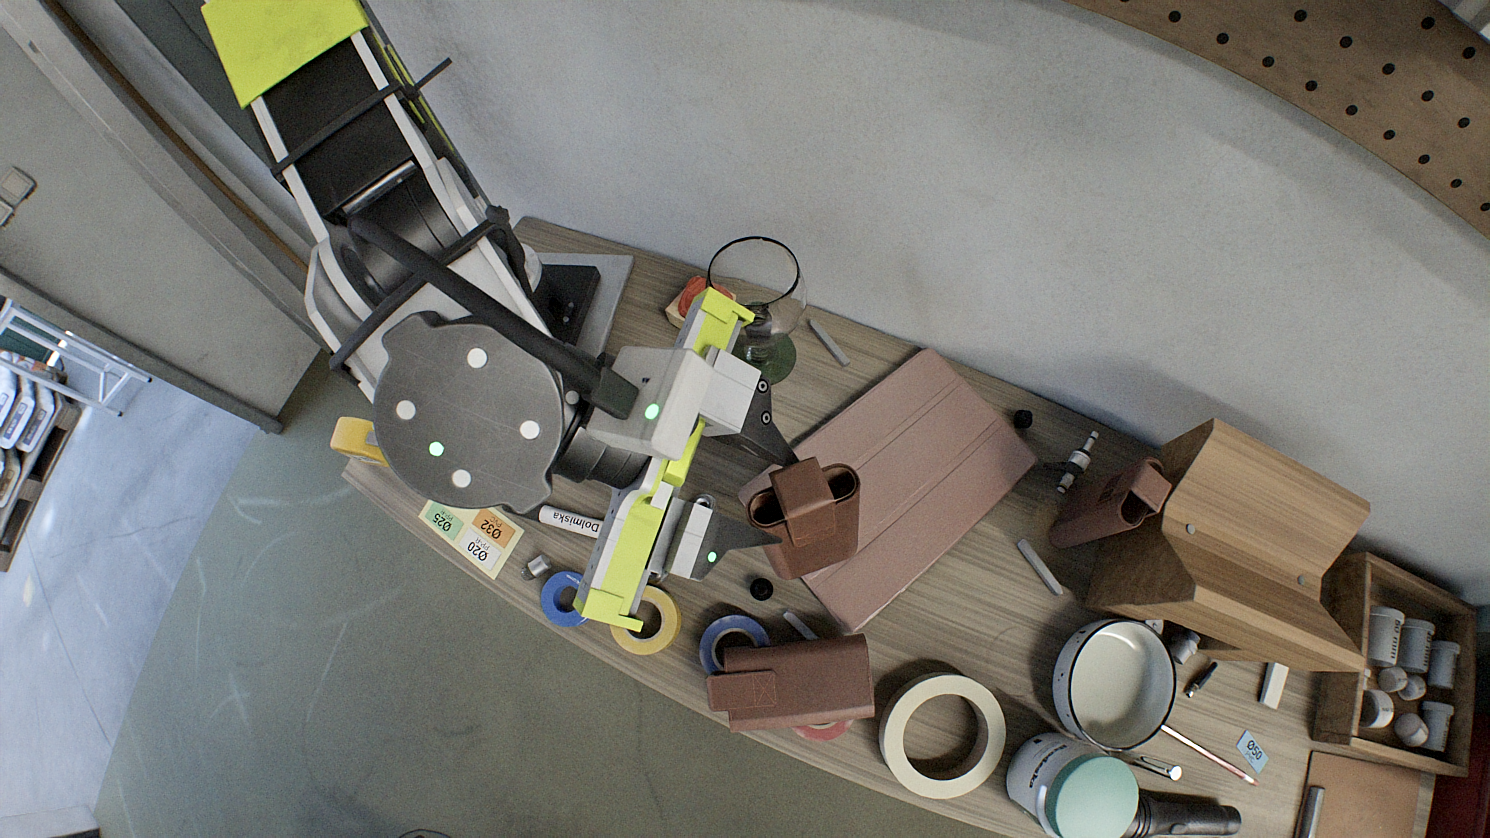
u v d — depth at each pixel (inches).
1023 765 13.39
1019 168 11.43
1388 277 7.40
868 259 17.51
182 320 43.89
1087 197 11.08
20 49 16.48
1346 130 5.48
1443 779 11.69
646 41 12.52
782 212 17.25
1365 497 13.16
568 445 8.39
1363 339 9.01
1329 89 5.19
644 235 22.37
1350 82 4.85
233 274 48.71
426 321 5.15
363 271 7.24
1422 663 11.60
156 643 48.35
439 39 14.77
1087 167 10.36
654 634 16.79
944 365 19.66
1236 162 8.02
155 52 21.97
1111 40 7.52
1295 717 13.35
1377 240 7.02
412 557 53.30
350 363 5.82
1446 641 11.95
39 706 42.14
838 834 40.87
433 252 6.83
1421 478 10.68
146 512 56.99
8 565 52.82
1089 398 18.15
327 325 5.57
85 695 44.04
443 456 5.59
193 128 34.51
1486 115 3.47
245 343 53.75
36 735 39.88
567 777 43.84
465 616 50.54
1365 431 11.09
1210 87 7.12
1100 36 7.57
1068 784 11.15
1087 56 8.08
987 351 18.92
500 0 12.43
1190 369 13.94
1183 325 12.69
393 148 6.60
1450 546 11.70
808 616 16.81
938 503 17.60
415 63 16.42
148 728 43.13
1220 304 11.29
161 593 51.48
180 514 56.60
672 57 12.78
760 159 15.34
